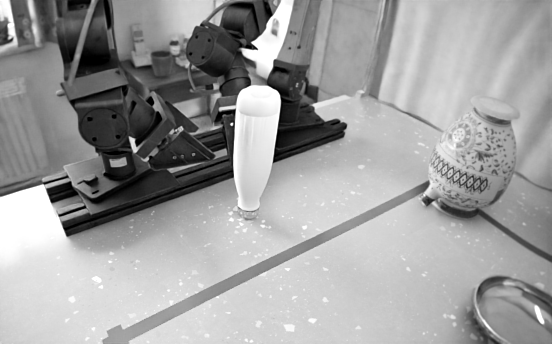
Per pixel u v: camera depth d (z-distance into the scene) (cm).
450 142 68.7
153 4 197.2
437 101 102.0
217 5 213.5
